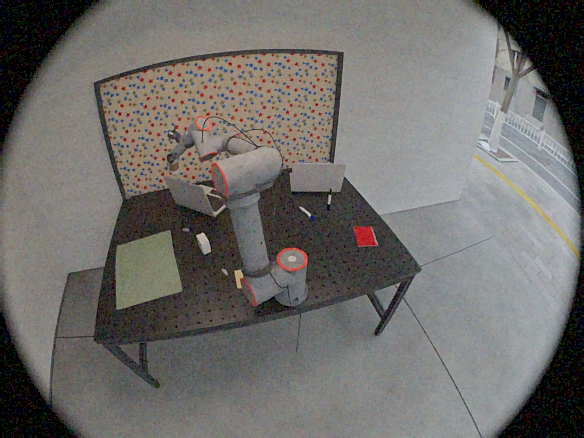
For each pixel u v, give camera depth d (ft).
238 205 2.548
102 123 4.249
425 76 6.057
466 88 6.583
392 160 7.764
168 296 3.634
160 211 5.223
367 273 4.059
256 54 4.549
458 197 10.163
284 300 3.570
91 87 3.934
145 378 4.129
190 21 3.875
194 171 5.848
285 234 4.723
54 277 5.676
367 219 5.084
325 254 4.370
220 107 5.092
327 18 4.551
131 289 3.659
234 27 4.259
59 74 3.318
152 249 4.350
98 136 4.715
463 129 7.728
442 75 6.118
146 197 5.599
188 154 5.536
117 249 4.305
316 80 5.269
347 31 4.855
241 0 3.861
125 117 4.469
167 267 4.056
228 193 2.434
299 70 5.021
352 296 3.970
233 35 4.378
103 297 3.476
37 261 4.882
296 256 3.374
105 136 4.452
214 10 3.864
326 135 6.265
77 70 3.509
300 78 5.151
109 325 3.116
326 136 6.283
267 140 5.924
